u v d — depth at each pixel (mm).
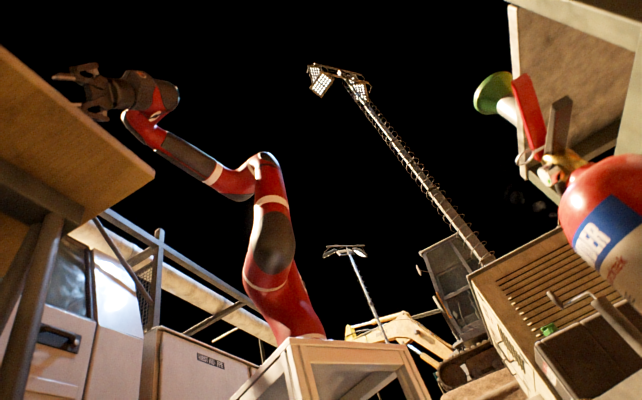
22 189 438
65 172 474
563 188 485
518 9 527
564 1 441
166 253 2376
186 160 1169
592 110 724
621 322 1360
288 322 971
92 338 1492
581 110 715
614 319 1377
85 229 2171
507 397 4532
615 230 342
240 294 2952
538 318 2091
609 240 348
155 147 1120
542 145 479
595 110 727
